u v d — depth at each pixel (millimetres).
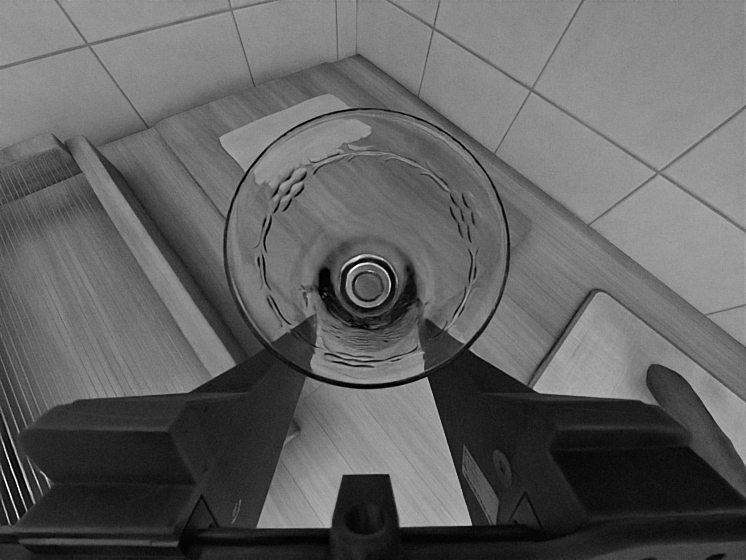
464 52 405
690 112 271
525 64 356
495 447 65
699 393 304
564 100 347
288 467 243
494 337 315
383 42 503
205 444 54
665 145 300
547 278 357
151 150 388
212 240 334
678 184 310
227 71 441
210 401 54
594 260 378
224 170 361
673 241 345
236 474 66
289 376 94
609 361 311
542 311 335
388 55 512
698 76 254
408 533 52
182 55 388
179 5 349
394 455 255
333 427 260
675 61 260
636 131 312
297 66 510
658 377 277
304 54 503
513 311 331
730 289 328
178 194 359
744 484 239
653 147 308
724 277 326
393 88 509
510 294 341
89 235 311
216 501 58
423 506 240
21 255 293
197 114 403
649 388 286
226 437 61
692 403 259
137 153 383
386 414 269
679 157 297
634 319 338
